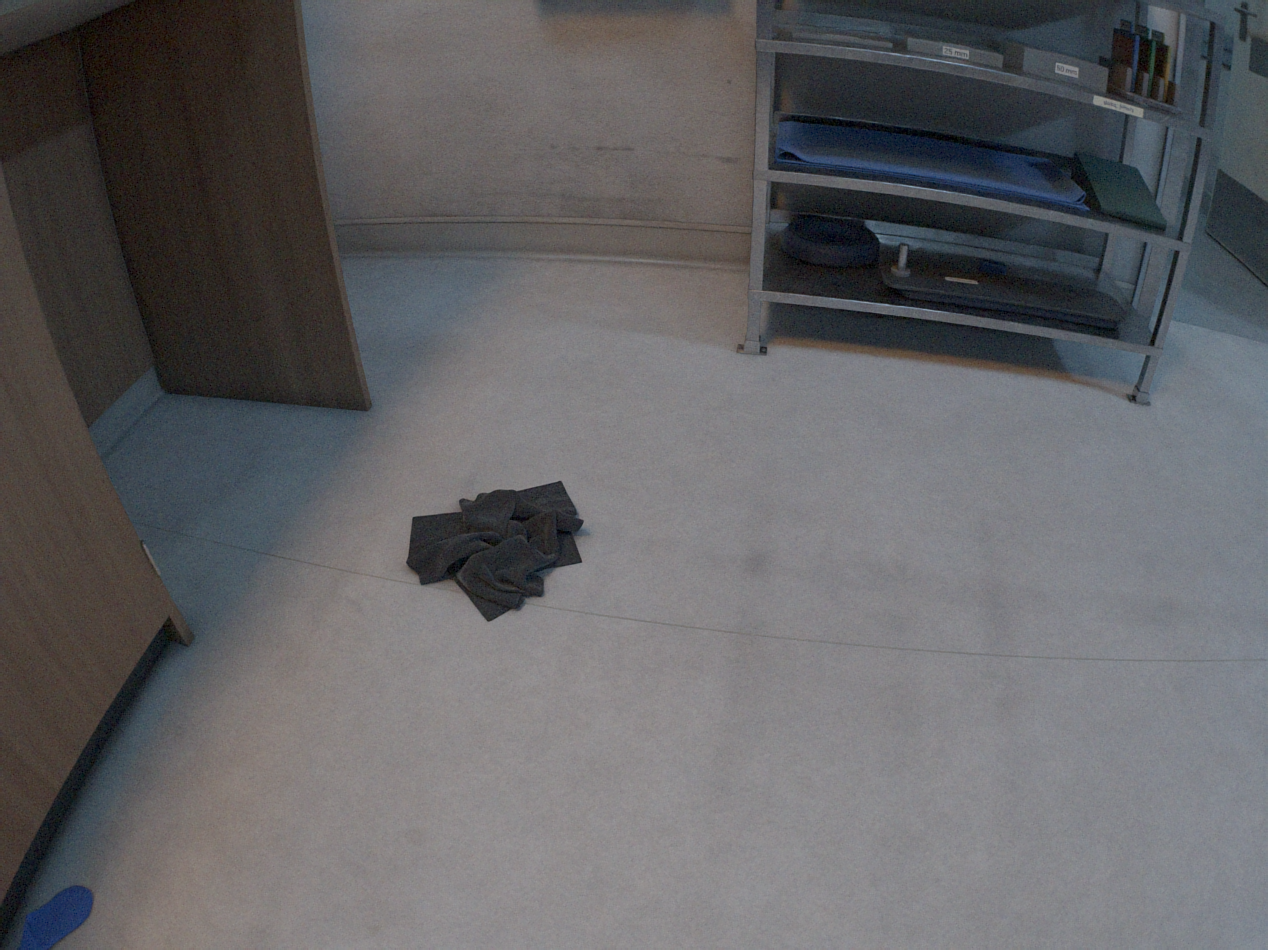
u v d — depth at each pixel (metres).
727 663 0.917
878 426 1.296
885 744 0.805
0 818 0.526
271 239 1.190
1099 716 0.789
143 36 0.970
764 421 1.316
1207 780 0.673
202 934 0.600
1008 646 0.899
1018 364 1.461
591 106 1.653
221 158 1.106
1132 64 1.036
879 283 1.439
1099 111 1.349
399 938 0.632
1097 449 1.223
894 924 0.625
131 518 1.152
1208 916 0.526
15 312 0.570
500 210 1.865
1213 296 1.820
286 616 0.985
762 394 1.383
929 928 0.614
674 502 1.158
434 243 1.956
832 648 0.925
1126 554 1.009
